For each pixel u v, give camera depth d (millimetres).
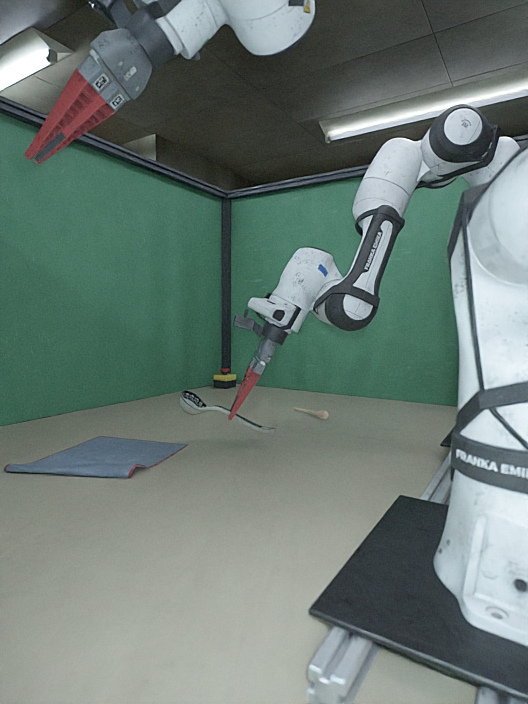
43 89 2385
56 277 1256
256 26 465
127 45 489
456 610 372
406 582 411
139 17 498
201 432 1090
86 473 773
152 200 1547
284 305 887
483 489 380
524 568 352
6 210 1126
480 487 383
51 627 399
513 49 2004
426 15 1789
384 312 1558
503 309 408
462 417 401
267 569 494
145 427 1136
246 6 444
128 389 1498
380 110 2563
